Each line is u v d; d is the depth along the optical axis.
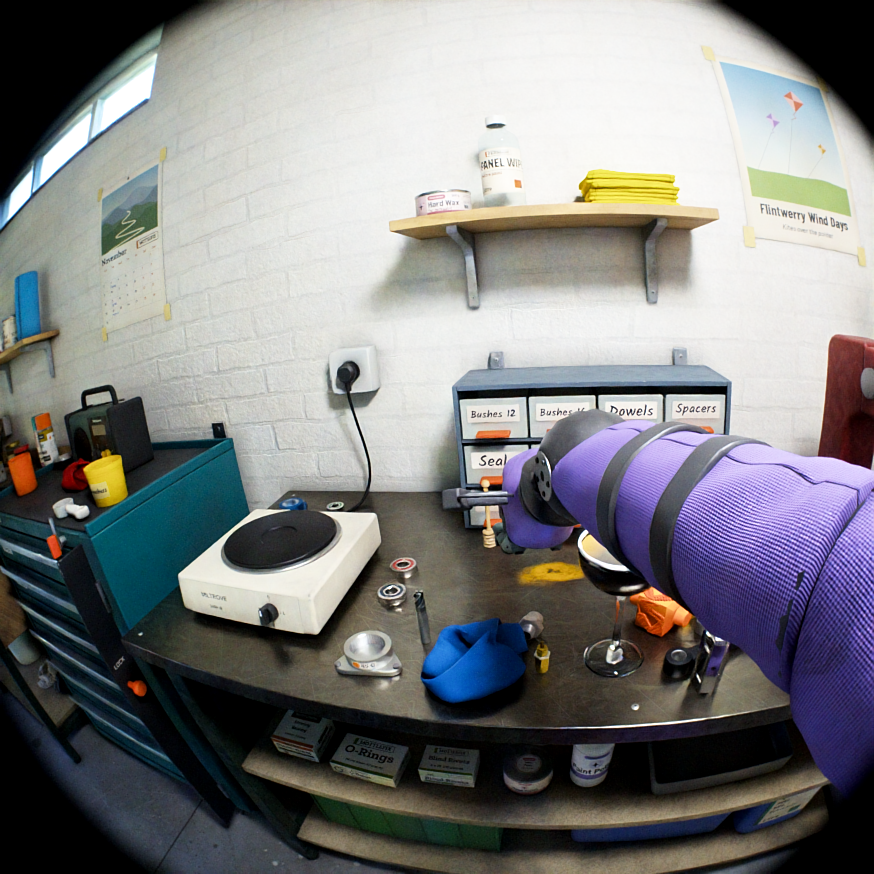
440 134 0.757
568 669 0.485
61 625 0.750
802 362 0.752
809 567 0.095
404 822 0.763
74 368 1.131
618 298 0.803
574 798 0.607
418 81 0.719
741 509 0.132
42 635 0.839
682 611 0.494
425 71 0.709
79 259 1.001
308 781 0.668
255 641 0.563
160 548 0.771
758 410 0.806
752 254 0.711
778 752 0.559
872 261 0.628
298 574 0.600
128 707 0.797
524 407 0.890
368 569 0.729
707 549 0.141
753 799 0.493
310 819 0.844
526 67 0.673
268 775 0.672
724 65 0.566
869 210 0.588
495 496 0.416
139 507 0.725
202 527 0.901
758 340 0.764
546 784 0.631
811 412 0.777
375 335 0.917
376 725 0.455
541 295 0.831
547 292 0.826
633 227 0.749
